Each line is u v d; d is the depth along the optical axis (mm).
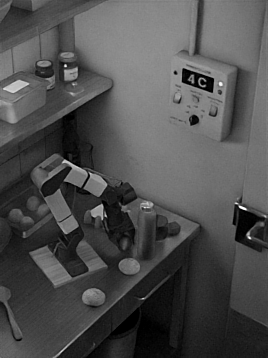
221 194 2835
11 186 3044
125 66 2833
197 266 3090
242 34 2467
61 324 2516
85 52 2923
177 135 2833
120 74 2866
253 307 2890
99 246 2845
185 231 2927
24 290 2645
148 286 2845
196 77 2565
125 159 3059
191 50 2582
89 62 2935
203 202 2908
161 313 3365
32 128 2603
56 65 2982
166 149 2899
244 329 2973
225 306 3097
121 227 2762
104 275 2715
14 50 2799
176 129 2823
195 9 2499
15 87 2639
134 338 3145
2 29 2373
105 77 2908
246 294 2881
